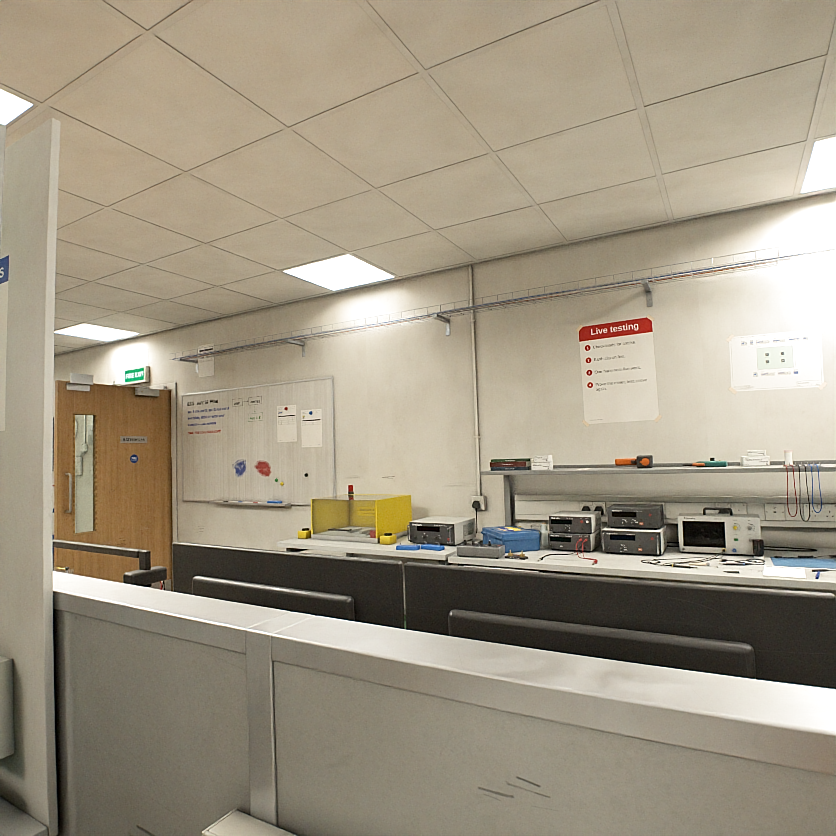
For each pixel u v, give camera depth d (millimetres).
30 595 830
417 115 2040
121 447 4785
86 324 4985
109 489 4668
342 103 1954
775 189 2698
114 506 4697
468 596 784
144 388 4963
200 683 666
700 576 2262
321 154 2284
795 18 1576
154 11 1498
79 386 4490
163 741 698
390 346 4033
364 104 1963
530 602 738
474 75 1823
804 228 2789
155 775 704
